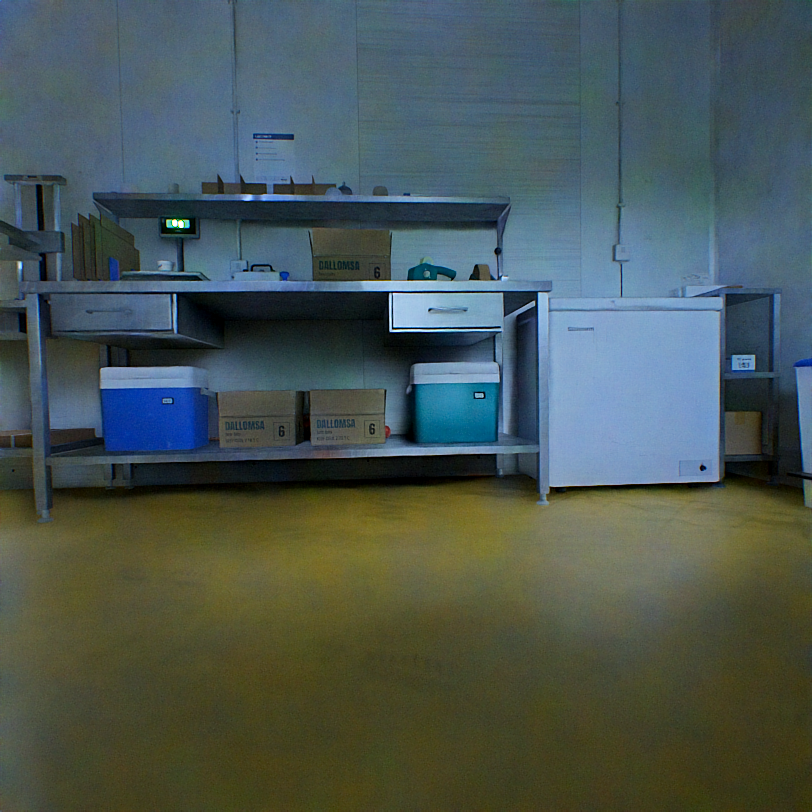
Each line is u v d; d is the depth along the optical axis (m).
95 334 1.877
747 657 0.857
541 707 0.732
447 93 2.702
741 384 2.661
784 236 2.370
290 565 1.359
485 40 2.707
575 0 2.735
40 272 2.488
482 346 2.765
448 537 1.595
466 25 2.696
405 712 0.726
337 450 1.959
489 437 2.172
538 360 1.998
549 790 0.580
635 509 1.922
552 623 0.995
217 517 1.910
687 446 2.224
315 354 2.699
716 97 2.799
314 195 2.357
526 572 1.276
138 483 2.633
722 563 1.317
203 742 0.670
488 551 1.449
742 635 0.933
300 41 2.636
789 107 2.328
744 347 2.635
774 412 2.327
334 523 1.792
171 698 0.769
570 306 2.158
